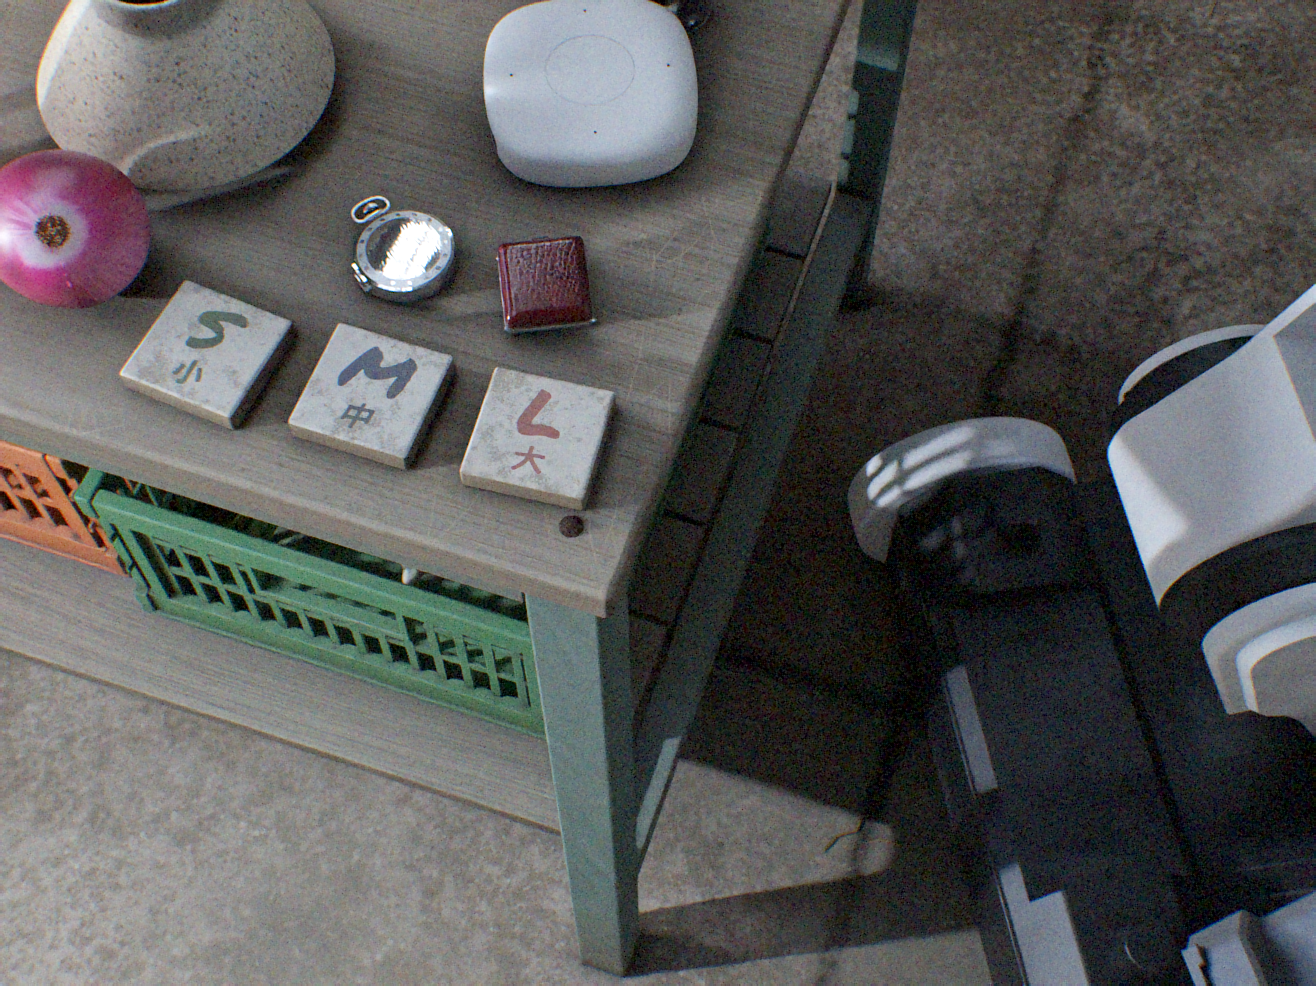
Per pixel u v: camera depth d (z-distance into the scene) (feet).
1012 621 4.747
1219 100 6.413
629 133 2.954
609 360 2.862
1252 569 3.235
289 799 5.161
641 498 2.741
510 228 2.988
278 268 2.947
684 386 2.839
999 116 6.384
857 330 5.945
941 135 6.343
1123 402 3.513
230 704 4.603
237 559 4.142
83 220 2.738
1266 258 6.082
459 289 2.928
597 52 3.036
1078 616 4.754
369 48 3.176
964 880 5.048
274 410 2.816
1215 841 4.536
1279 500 3.185
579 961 4.938
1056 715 4.619
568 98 2.987
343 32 3.194
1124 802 4.508
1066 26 6.583
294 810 5.144
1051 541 4.785
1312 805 4.583
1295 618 3.236
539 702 4.334
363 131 3.086
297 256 2.959
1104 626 4.741
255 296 2.920
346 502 2.737
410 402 2.770
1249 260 6.079
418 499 2.740
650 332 2.888
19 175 2.744
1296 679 3.440
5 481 4.518
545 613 2.870
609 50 3.038
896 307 5.989
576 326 2.881
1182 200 6.201
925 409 5.797
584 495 2.695
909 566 4.936
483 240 2.976
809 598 5.468
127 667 4.653
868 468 5.130
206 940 4.968
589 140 2.948
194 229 2.985
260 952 4.951
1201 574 3.288
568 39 3.049
